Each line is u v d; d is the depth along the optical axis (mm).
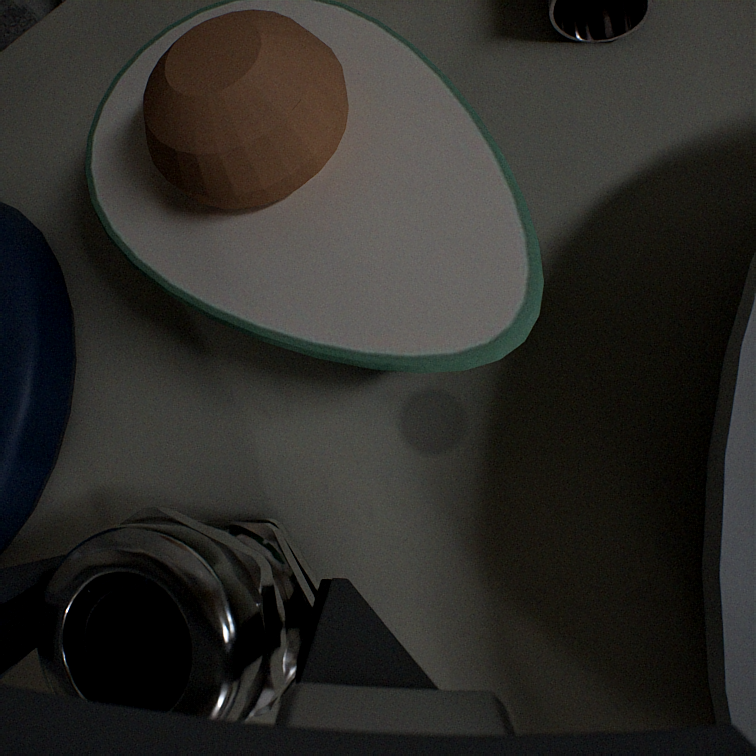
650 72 135
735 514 74
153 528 84
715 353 118
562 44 140
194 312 142
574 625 112
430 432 126
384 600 120
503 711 53
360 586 121
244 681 78
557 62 140
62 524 136
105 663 84
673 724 105
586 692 109
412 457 125
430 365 98
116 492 135
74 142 161
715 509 76
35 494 134
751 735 67
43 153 163
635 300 124
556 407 122
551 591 115
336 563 123
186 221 112
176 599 78
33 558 136
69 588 81
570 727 108
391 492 124
